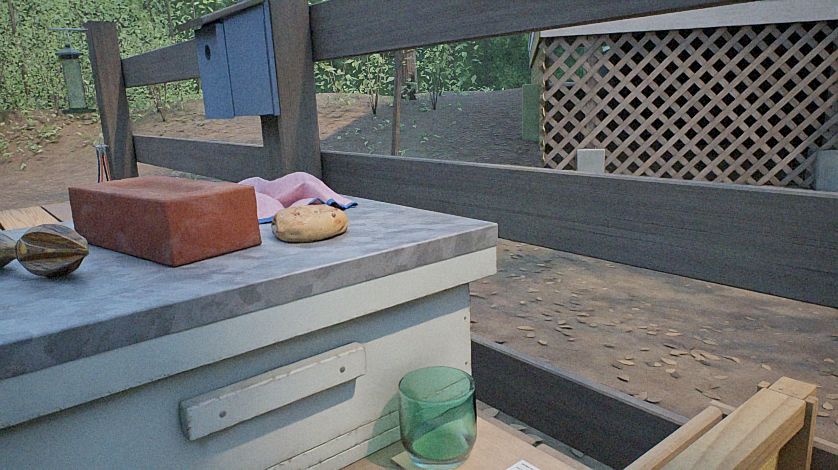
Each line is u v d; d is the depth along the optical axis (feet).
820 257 2.051
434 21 3.318
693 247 2.396
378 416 2.114
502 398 3.451
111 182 2.236
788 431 1.239
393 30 3.608
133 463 1.591
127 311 1.451
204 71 4.142
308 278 1.750
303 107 4.368
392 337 2.098
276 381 1.757
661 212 2.475
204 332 1.579
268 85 4.138
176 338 1.534
